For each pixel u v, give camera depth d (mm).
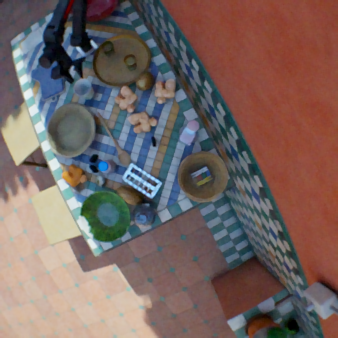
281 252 1028
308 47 320
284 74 430
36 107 1059
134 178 1071
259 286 1393
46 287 1764
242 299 1351
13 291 1745
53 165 1058
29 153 1357
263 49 447
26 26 1802
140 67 1079
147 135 1077
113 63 1075
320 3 237
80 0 782
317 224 583
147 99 1080
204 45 728
